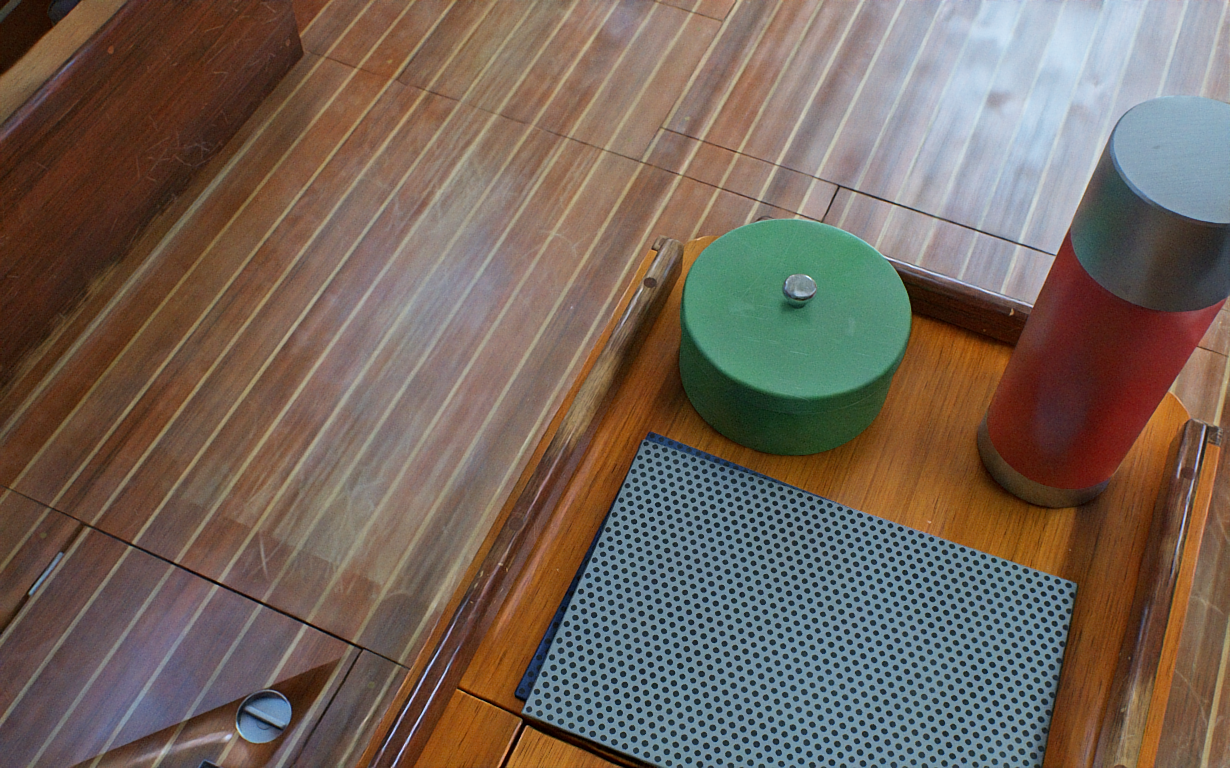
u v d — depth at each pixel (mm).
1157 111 607
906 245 1848
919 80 2043
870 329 768
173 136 1819
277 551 1561
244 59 1914
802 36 2100
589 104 2006
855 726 693
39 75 1568
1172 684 1474
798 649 718
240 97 1938
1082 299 643
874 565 748
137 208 1800
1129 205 587
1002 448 765
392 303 1779
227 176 1913
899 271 840
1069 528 771
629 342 807
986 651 718
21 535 1571
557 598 742
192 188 1899
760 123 1985
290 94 2013
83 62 1575
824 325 768
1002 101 2017
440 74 2042
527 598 742
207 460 1633
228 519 1586
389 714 724
